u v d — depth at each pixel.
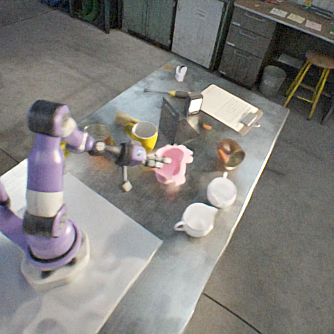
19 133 2.050
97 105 2.448
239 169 1.077
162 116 1.102
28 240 0.585
